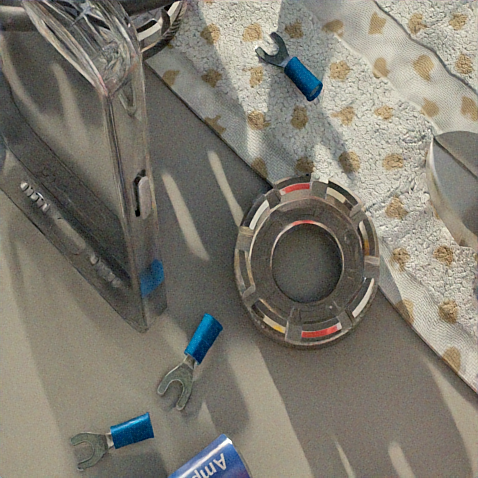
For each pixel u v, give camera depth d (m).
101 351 0.347
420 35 0.379
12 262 0.356
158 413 0.341
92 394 0.343
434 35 0.379
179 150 0.368
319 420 0.341
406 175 0.363
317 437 0.339
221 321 0.350
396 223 0.358
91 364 0.346
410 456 0.338
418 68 0.375
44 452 0.337
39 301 0.352
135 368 0.345
